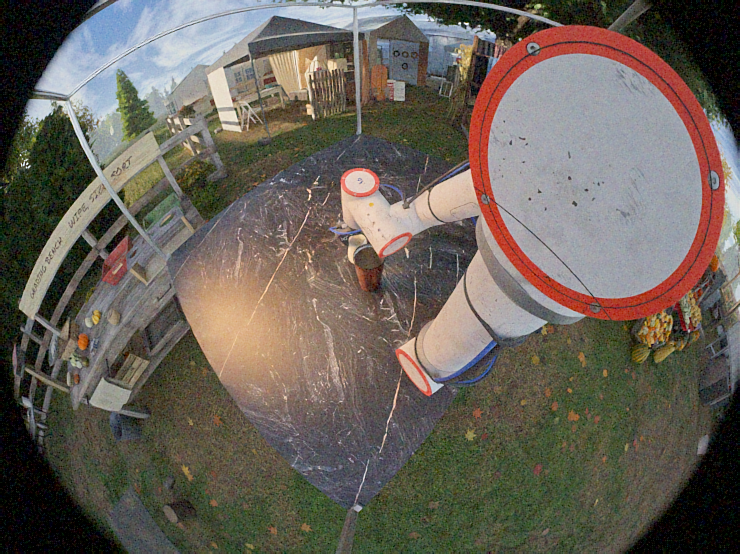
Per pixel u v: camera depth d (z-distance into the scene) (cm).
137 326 75.7
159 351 106.5
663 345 100.0
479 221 13.6
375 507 78.9
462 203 31.2
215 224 90.2
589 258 5.9
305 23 277.1
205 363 129.9
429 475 91.8
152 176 329.8
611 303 5.3
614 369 109.9
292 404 49.1
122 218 158.2
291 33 245.3
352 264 75.6
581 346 130.5
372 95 503.3
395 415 48.1
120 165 62.8
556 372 122.3
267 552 44.1
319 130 368.1
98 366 49.4
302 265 75.4
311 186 103.4
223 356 55.4
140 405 93.1
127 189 305.4
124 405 69.7
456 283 70.8
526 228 8.3
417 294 68.7
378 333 61.5
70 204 89.3
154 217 100.1
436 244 80.7
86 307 62.9
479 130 7.9
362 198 42.6
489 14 193.5
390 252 45.8
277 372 54.1
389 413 48.5
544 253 7.9
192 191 207.4
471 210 31.1
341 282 71.4
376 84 476.5
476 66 256.9
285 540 55.7
